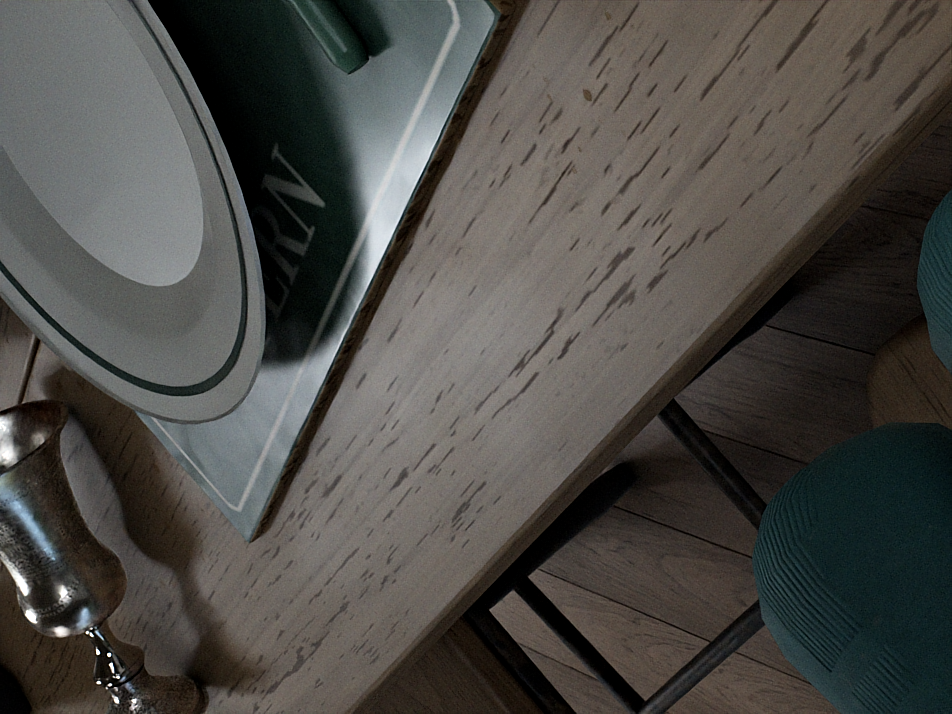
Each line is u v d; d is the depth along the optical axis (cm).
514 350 47.1
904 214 141.3
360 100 45.1
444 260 47.2
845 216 40.5
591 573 198.8
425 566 56.4
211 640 71.6
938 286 10.2
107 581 69.7
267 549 63.7
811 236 38.5
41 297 60.3
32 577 68.7
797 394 160.5
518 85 41.5
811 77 35.4
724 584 182.8
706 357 45.7
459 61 41.6
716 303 40.7
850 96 34.9
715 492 176.0
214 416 55.3
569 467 48.1
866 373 153.2
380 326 51.0
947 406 81.1
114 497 71.0
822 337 154.6
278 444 57.7
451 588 55.9
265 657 68.8
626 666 203.7
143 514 69.8
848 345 153.0
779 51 35.6
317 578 62.1
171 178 52.4
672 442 176.6
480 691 126.2
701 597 186.7
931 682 10.2
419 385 51.2
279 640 67.0
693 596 187.6
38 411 70.2
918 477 10.6
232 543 65.5
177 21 49.0
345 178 47.3
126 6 47.1
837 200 36.6
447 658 127.0
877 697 10.5
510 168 43.3
